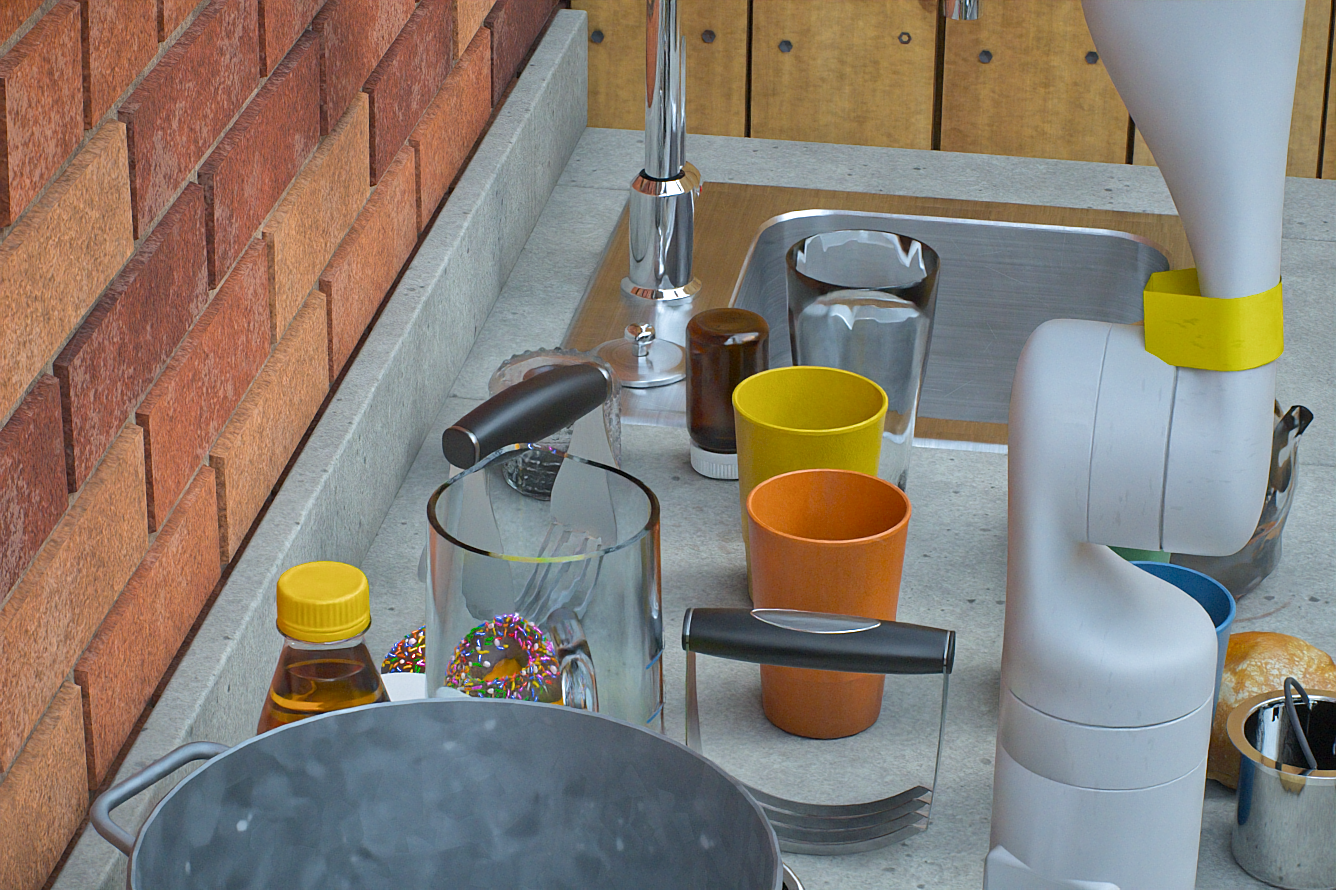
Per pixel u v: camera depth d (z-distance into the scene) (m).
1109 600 1.497
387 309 2.101
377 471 2.023
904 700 1.873
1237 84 1.399
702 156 2.580
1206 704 1.510
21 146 1.437
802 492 1.847
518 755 1.512
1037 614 1.473
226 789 1.466
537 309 2.329
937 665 1.686
